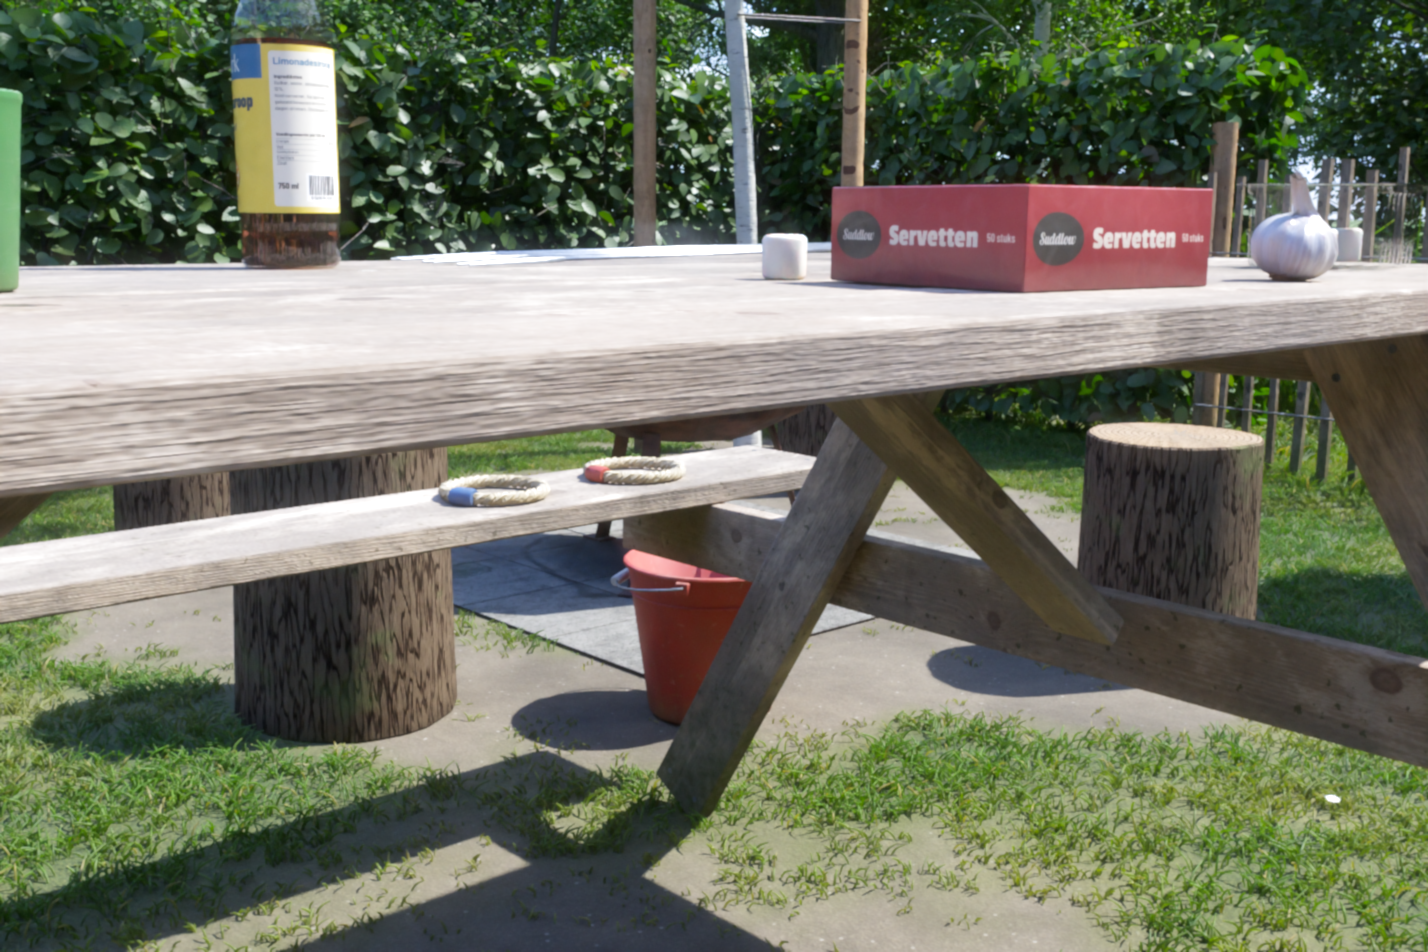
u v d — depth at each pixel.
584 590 3.093
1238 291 0.866
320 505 1.723
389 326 0.558
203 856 1.824
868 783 2.033
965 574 1.598
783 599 1.773
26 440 0.366
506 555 3.401
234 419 0.402
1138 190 0.869
